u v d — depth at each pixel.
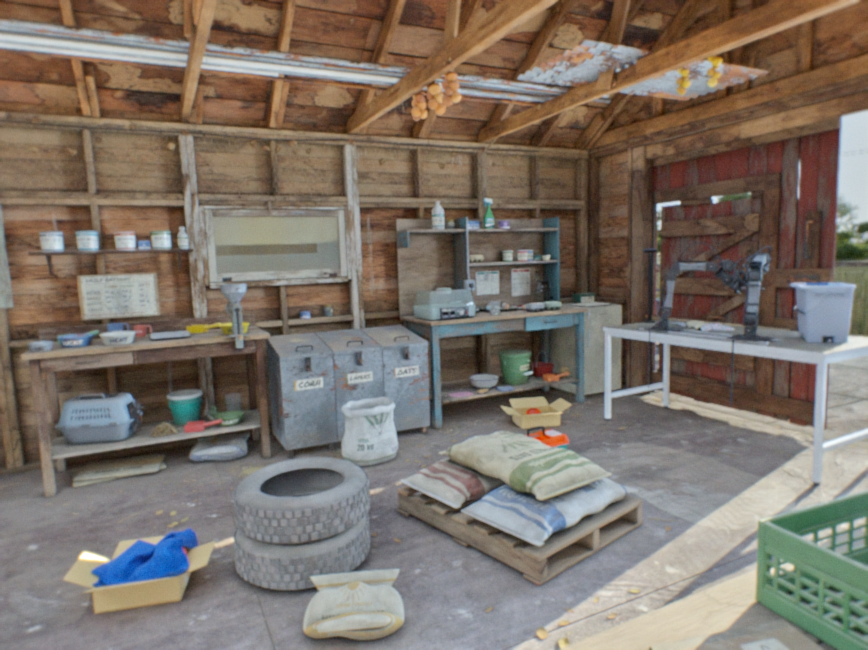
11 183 3.686
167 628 2.092
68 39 2.795
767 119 3.987
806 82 3.695
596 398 5.199
